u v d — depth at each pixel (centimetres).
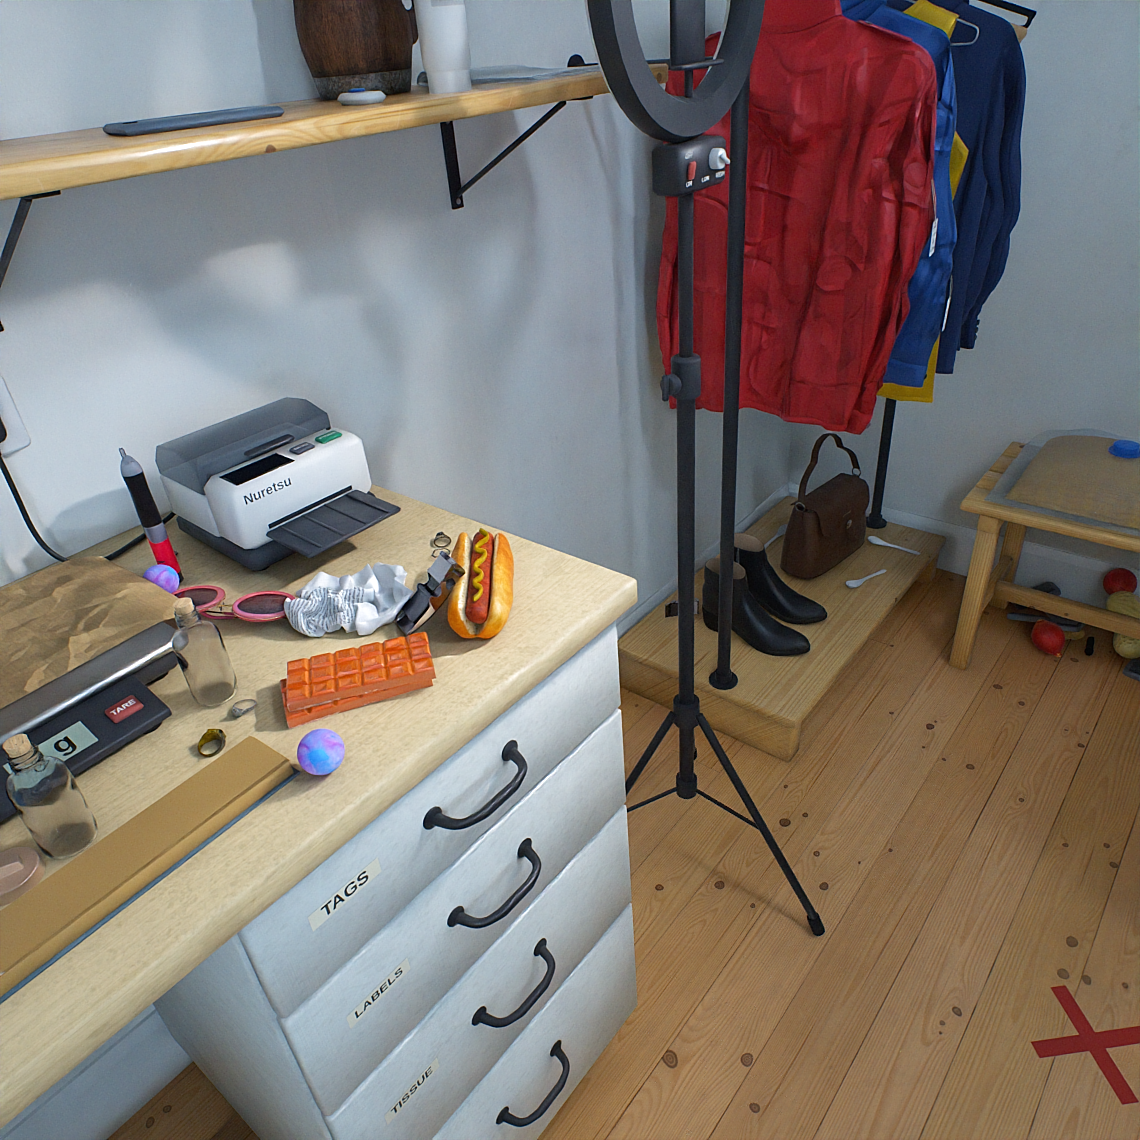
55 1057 50.9
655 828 171.3
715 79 97.3
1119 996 136.1
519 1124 101.3
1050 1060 128.8
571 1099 129.3
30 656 77.3
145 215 97.2
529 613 84.2
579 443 173.8
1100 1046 129.9
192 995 93.0
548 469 168.4
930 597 229.7
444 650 80.2
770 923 151.6
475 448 150.5
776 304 156.5
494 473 156.3
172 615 81.9
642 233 169.5
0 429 89.3
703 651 196.9
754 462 239.8
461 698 74.2
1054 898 151.5
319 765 65.7
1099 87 171.5
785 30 131.0
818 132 135.6
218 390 110.2
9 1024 51.9
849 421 154.7
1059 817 166.1
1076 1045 130.3
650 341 182.7
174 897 58.8
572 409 168.7
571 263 155.8
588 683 88.6
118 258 96.4
